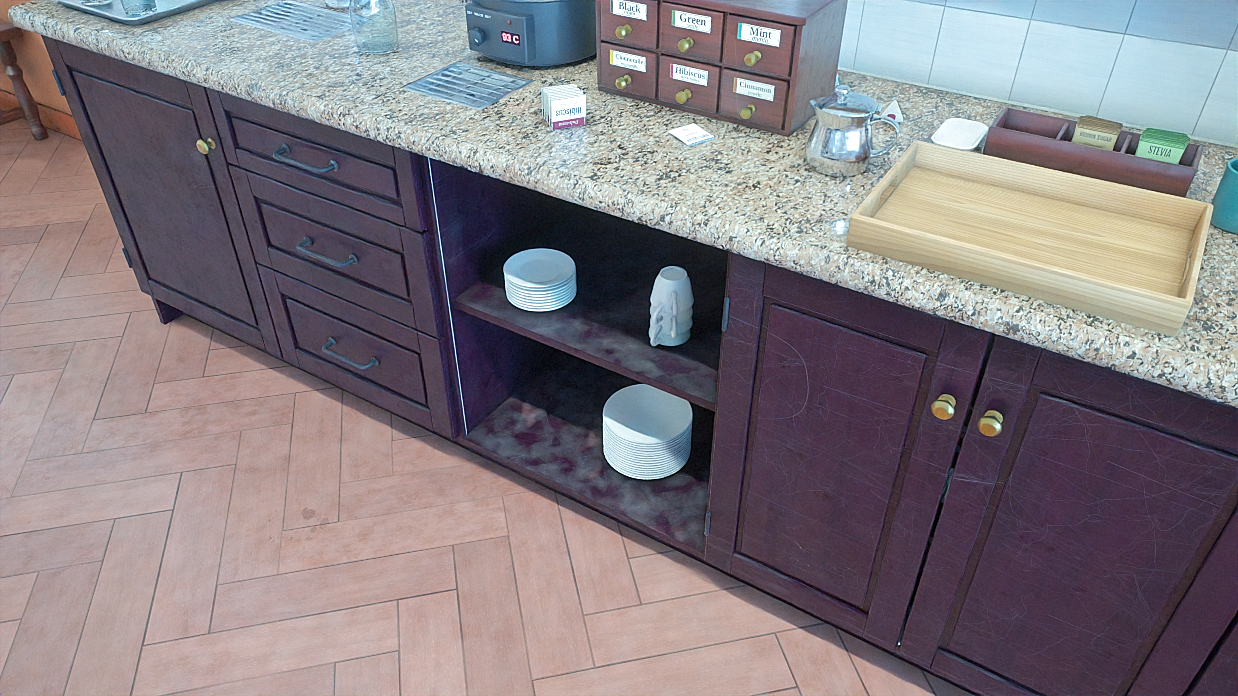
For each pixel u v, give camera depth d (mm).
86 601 1939
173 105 2054
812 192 1430
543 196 2104
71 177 3481
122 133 2236
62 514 2133
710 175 1478
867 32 1779
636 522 1952
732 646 1844
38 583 1977
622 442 1985
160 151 2184
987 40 1670
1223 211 1318
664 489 2022
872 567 1611
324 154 1846
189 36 2002
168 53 1920
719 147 1561
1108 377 1188
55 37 2097
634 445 1974
